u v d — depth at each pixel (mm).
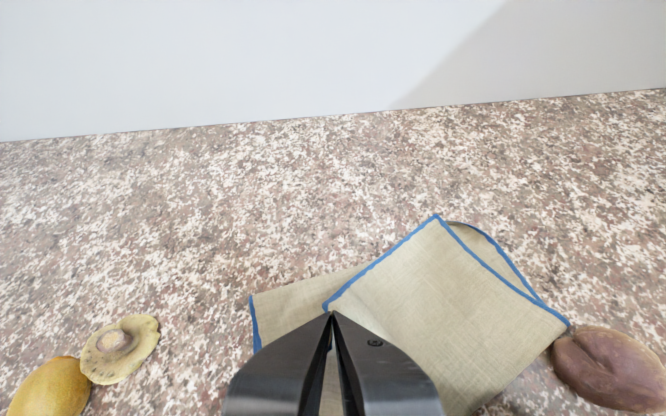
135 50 300
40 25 277
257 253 268
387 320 202
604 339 166
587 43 293
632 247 232
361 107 371
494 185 285
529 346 189
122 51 301
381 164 319
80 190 348
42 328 246
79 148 402
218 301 243
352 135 354
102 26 278
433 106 370
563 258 233
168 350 224
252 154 353
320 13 267
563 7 262
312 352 77
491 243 237
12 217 333
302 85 340
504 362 187
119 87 343
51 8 263
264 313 226
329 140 353
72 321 247
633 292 212
